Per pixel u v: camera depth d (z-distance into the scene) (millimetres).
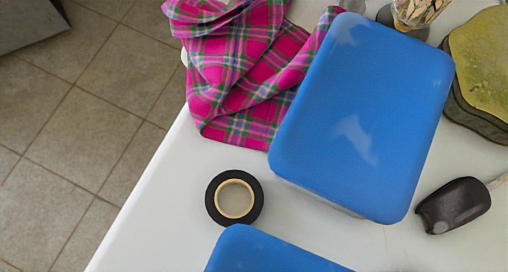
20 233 1127
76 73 1309
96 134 1239
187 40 363
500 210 341
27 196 1164
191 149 349
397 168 280
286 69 350
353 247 326
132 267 313
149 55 1343
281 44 381
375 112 294
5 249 1110
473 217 326
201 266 316
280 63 373
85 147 1223
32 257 1106
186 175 340
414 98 300
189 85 361
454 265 324
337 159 281
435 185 347
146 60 1336
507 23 361
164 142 353
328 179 275
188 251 319
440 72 308
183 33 362
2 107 1257
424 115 295
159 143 1238
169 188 336
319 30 346
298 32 390
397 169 280
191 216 329
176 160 345
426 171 351
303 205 336
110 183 1188
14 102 1264
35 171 1191
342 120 291
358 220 333
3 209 1148
